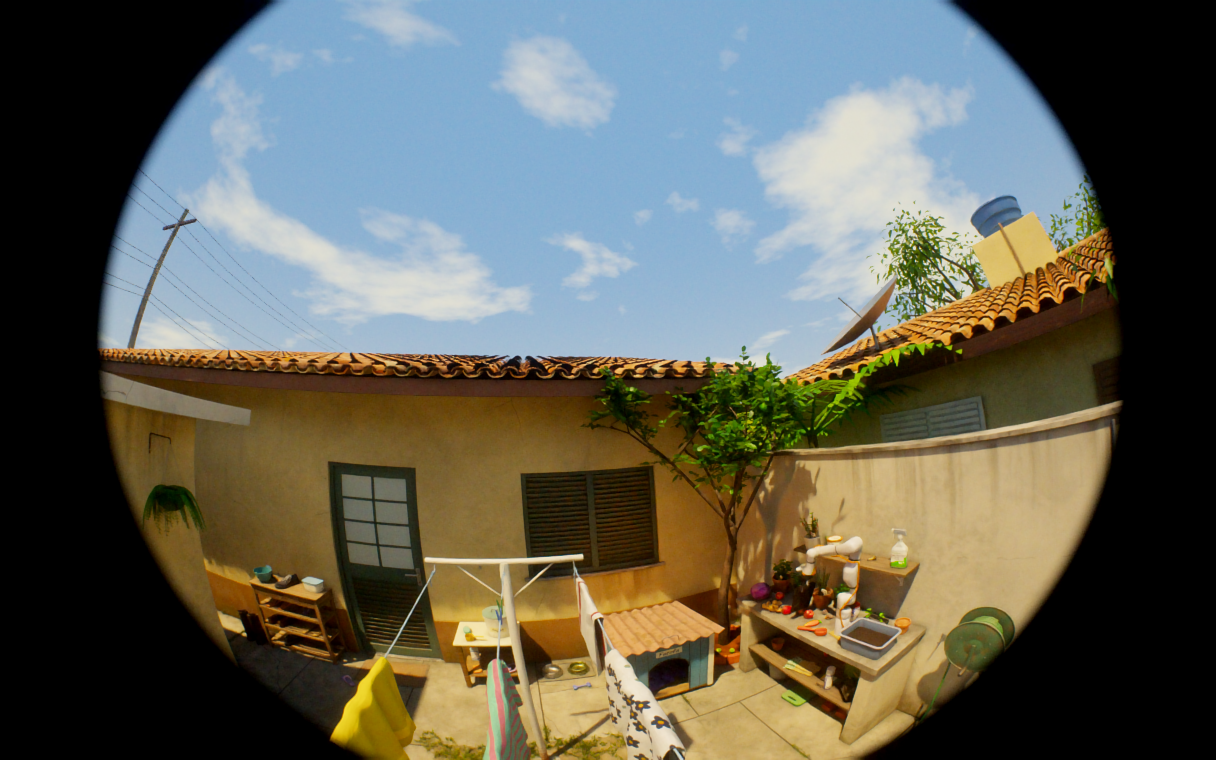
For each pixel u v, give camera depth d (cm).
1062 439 54.5
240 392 204.3
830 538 170.8
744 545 274.7
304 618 136.8
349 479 224.7
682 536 278.5
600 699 150.5
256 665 73.7
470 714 117.3
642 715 38.4
